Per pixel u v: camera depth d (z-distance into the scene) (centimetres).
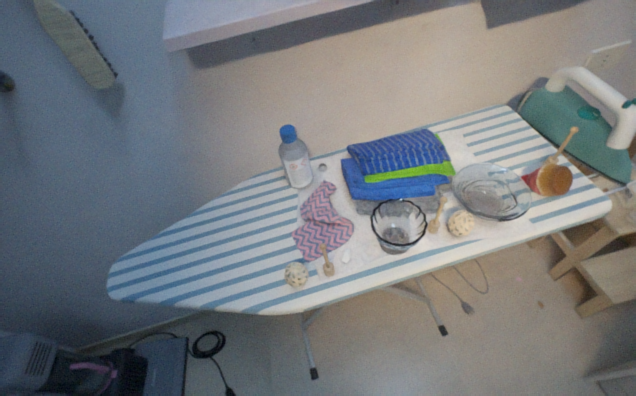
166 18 44.8
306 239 62.2
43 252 84.7
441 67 72.6
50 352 88.3
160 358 130.9
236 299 56.8
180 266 62.3
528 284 138.0
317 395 122.6
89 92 55.9
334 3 43.2
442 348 127.1
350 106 74.3
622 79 94.3
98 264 95.3
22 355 81.0
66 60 51.1
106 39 50.3
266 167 82.5
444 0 60.4
